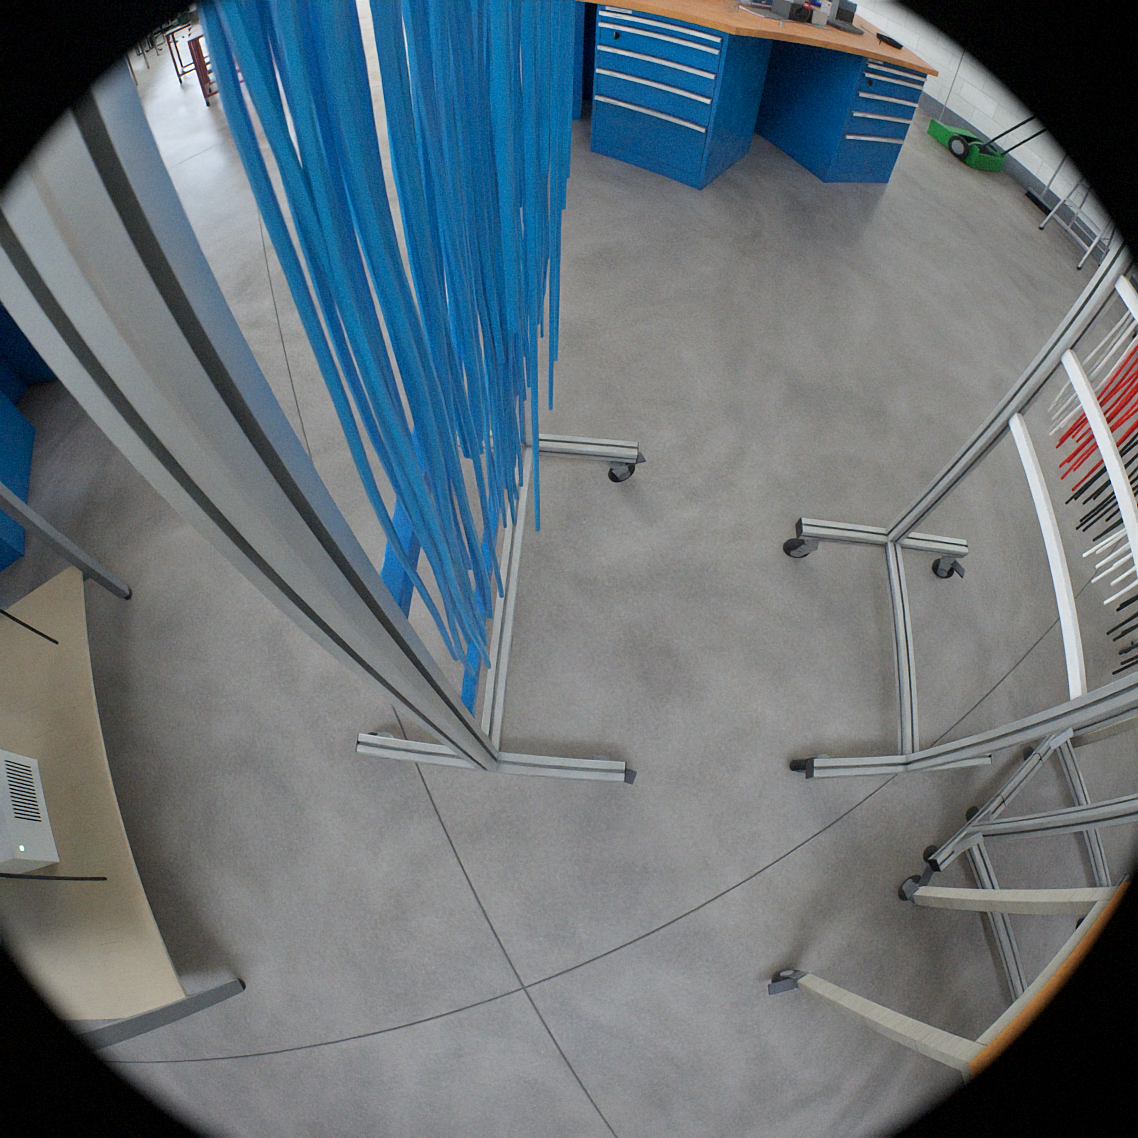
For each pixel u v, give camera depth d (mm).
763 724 1323
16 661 1113
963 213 2412
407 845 1213
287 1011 1021
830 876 1167
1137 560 514
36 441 1694
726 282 1924
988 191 2661
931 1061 897
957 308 1982
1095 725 1020
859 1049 956
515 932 1137
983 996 961
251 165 116
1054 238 2542
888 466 1618
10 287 81
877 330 1867
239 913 1118
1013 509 1572
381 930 1129
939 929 1076
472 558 513
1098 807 671
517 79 357
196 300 128
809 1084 927
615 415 1665
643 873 1192
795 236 2085
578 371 1730
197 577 1465
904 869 1157
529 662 1386
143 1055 888
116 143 75
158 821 1194
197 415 141
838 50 1504
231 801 1232
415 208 201
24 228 67
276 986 1047
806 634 1410
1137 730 1231
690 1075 972
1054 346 682
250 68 86
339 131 127
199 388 139
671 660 1388
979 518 1554
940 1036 489
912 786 1243
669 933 1132
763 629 1417
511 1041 1023
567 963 1107
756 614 1432
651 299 1869
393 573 426
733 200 2176
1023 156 2659
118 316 99
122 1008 785
